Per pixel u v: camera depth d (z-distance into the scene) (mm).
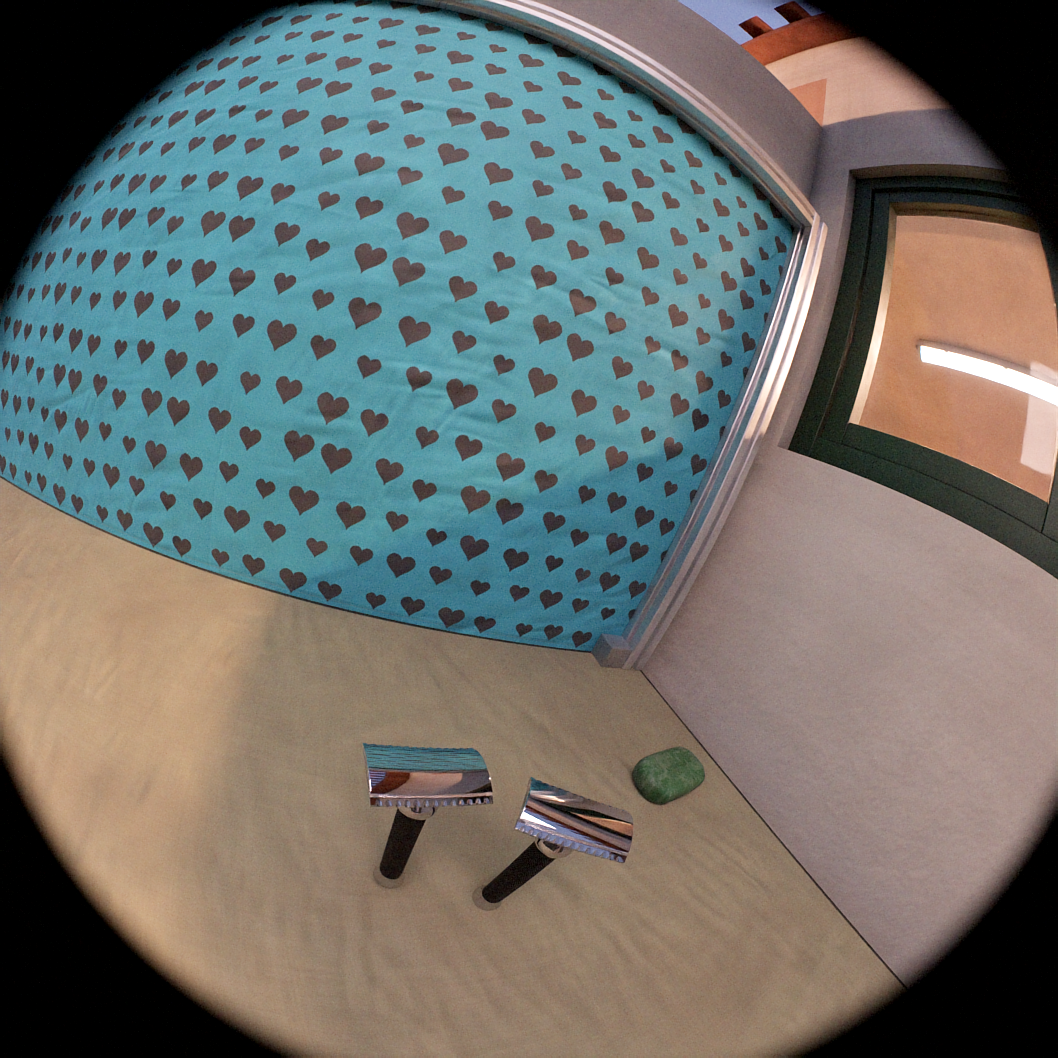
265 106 138
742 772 420
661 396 434
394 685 331
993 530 222
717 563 580
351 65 147
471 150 253
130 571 238
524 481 418
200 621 259
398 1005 73
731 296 410
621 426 432
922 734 230
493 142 254
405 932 124
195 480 287
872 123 247
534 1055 55
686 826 279
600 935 156
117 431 223
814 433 492
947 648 238
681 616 616
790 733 384
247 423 292
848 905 187
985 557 216
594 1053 58
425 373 340
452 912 150
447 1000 86
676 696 572
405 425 353
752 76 300
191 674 207
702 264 380
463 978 105
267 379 285
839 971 84
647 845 249
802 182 445
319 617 365
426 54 168
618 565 509
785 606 454
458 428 372
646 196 325
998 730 143
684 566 498
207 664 226
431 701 334
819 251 380
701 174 325
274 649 290
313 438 324
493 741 318
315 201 228
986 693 175
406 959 106
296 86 138
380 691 315
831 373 470
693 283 388
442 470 383
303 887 122
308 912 108
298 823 161
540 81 223
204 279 215
